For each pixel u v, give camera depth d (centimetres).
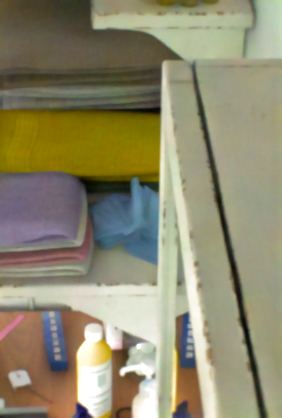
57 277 146.0
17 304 242.8
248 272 59.2
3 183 148.9
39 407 210.6
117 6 128.3
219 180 67.5
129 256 150.4
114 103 177.8
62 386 217.8
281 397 50.7
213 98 77.2
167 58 174.2
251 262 60.0
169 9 127.7
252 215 64.1
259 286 58.1
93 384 203.4
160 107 179.7
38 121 169.2
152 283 145.2
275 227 63.0
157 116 172.5
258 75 80.6
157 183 159.7
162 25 127.5
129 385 218.3
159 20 127.2
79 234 143.8
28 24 185.2
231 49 136.9
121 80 176.1
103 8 127.7
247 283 58.3
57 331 232.7
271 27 116.7
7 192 147.5
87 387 203.6
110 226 153.1
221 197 66.0
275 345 53.9
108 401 207.7
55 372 221.4
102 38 180.9
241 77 80.3
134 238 152.0
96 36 181.6
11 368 222.3
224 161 69.5
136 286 145.1
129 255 150.6
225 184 67.1
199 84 79.2
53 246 143.7
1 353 226.3
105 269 147.7
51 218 142.0
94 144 163.5
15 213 143.9
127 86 175.3
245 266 59.7
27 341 229.7
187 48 136.6
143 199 155.0
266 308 56.5
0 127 167.1
